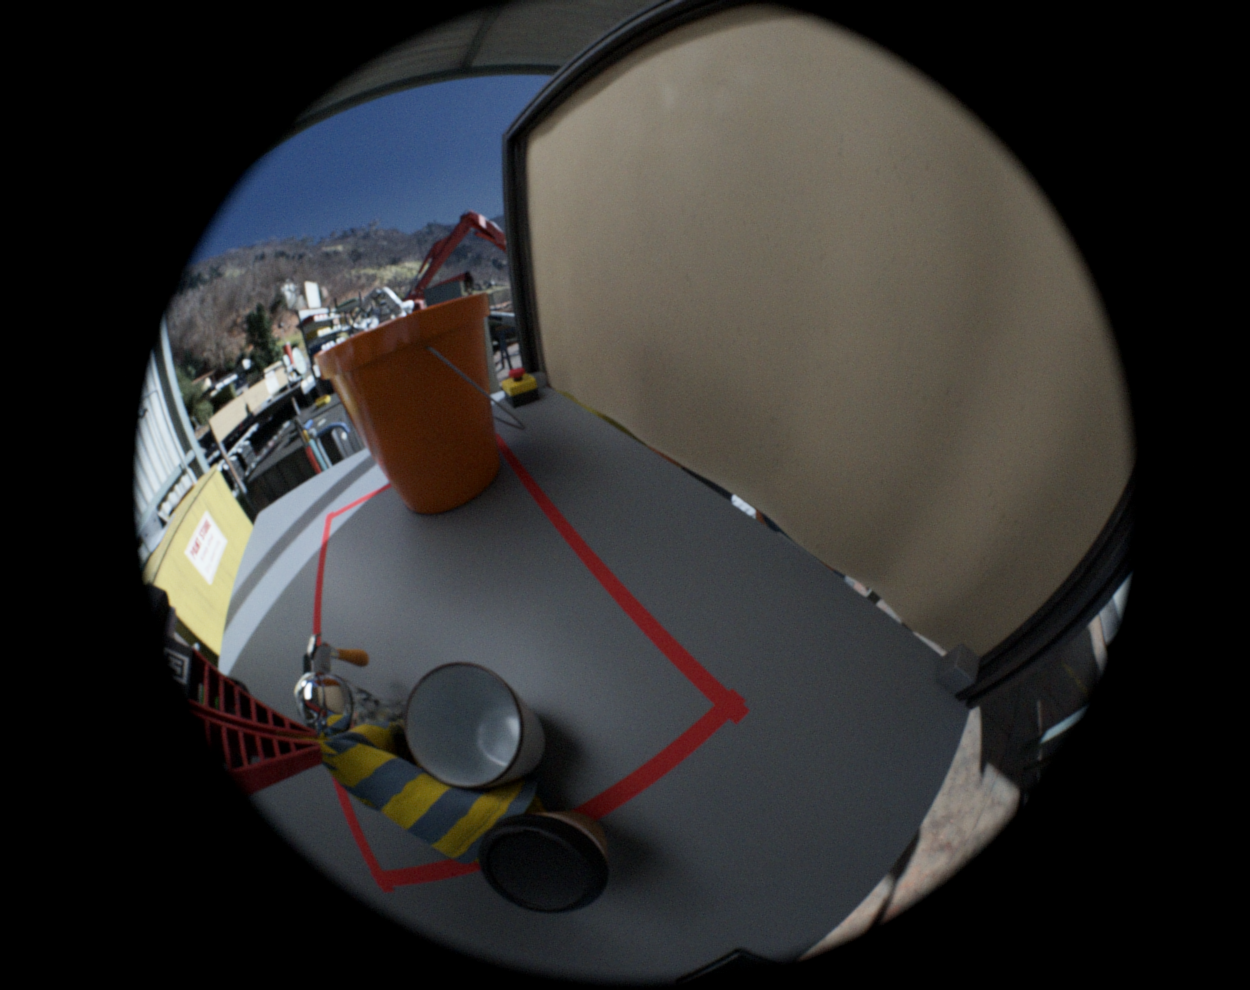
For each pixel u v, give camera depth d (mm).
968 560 162
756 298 264
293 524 357
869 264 156
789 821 115
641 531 371
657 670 239
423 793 75
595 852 70
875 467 230
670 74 127
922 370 161
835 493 278
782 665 231
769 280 242
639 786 157
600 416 1304
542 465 484
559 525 380
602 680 232
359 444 1459
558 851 65
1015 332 78
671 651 253
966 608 168
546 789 144
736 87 110
